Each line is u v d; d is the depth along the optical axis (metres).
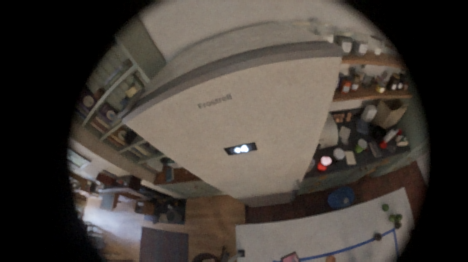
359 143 0.916
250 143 0.420
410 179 1.212
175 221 1.821
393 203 0.660
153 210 2.147
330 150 1.023
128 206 2.385
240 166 0.564
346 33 0.405
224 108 0.290
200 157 0.473
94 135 0.731
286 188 0.974
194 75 0.219
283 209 1.691
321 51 0.175
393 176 1.375
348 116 1.073
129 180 1.124
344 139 1.035
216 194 1.968
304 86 0.246
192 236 1.755
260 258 0.779
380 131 0.906
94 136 0.731
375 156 0.851
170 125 0.314
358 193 1.481
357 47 0.466
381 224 0.629
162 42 0.520
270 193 1.069
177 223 1.916
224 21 0.493
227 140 0.398
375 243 0.579
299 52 0.181
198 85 0.229
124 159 1.098
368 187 1.465
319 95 0.265
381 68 0.645
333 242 0.704
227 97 0.263
